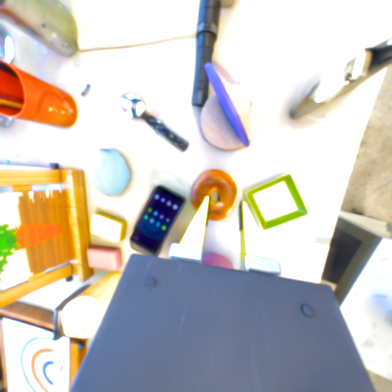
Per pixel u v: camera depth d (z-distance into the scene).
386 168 0.909
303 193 0.332
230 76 0.322
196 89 0.315
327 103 0.296
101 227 0.427
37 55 0.405
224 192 0.341
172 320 0.093
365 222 0.787
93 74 0.383
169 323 0.092
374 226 0.783
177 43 0.332
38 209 0.411
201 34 0.293
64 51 0.372
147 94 0.364
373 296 0.469
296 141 0.317
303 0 0.280
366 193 0.948
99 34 0.360
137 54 0.353
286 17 0.288
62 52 0.374
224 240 0.390
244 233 0.149
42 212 0.418
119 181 0.388
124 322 0.092
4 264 0.383
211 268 0.112
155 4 0.326
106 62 0.371
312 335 0.091
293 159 0.324
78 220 0.438
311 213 0.336
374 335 0.489
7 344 0.611
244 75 0.316
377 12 0.266
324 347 0.088
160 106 0.363
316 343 0.089
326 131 0.304
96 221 0.427
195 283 0.106
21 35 0.404
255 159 0.340
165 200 0.379
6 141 0.479
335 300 0.102
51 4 0.319
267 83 0.310
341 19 0.275
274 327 0.092
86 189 0.451
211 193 0.362
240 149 0.343
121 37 0.350
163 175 0.393
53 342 0.557
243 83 0.319
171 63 0.341
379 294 0.464
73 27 0.357
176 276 0.108
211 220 0.387
